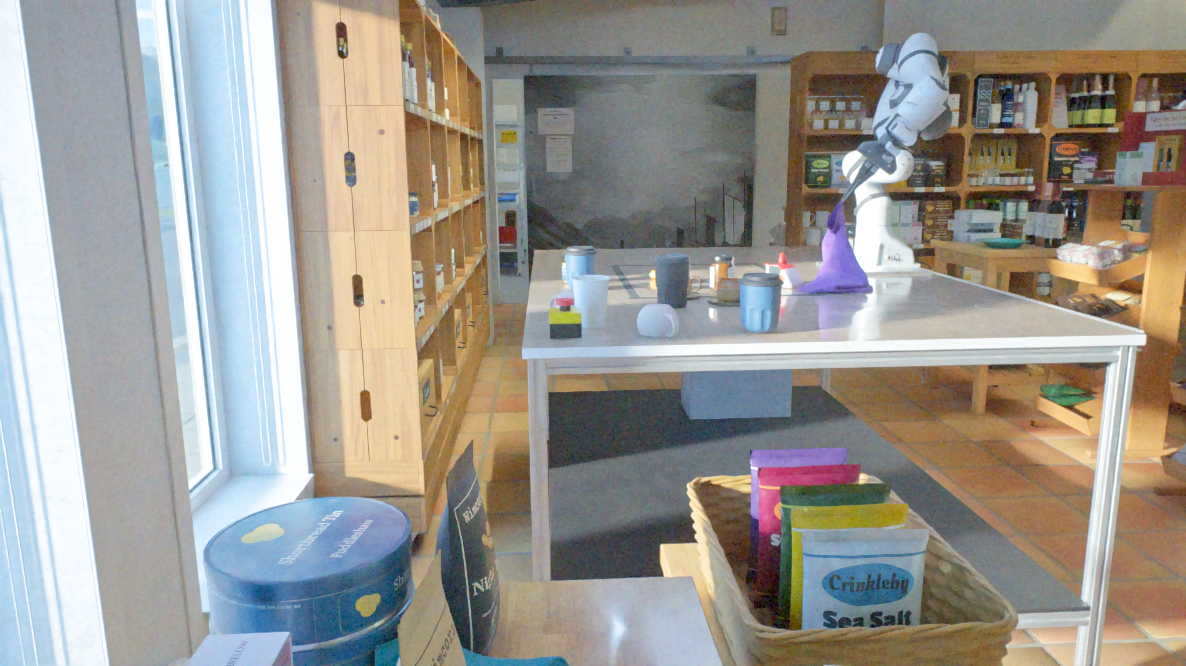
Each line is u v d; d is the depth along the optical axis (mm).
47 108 1215
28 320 1240
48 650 1341
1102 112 5146
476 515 816
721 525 1282
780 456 1176
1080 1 6845
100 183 1368
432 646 565
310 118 2326
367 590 756
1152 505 2946
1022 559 2076
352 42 2294
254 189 2315
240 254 2347
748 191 7064
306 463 2474
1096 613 1869
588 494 2511
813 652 867
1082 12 6863
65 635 1338
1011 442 3613
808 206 5423
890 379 4665
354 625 752
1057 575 2460
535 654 839
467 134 4292
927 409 4100
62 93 1265
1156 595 2342
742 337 1743
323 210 2376
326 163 2352
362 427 2504
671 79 6852
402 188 2376
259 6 2225
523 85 6795
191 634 1661
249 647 623
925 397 4307
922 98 2208
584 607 926
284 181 2315
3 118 1184
